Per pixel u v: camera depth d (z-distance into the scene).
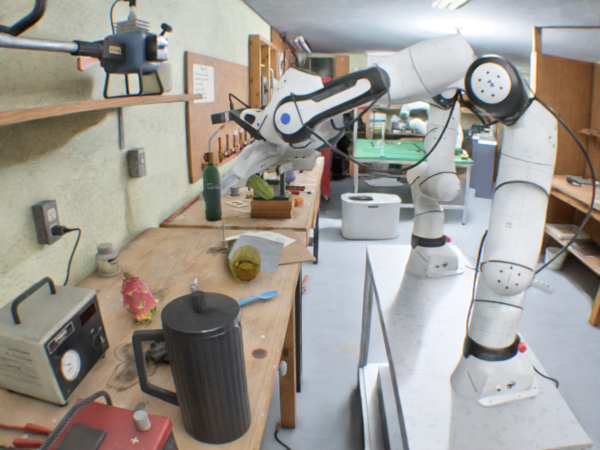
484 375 0.771
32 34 0.768
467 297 1.259
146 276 1.114
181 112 1.834
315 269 3.331
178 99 1.091
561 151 3.209
